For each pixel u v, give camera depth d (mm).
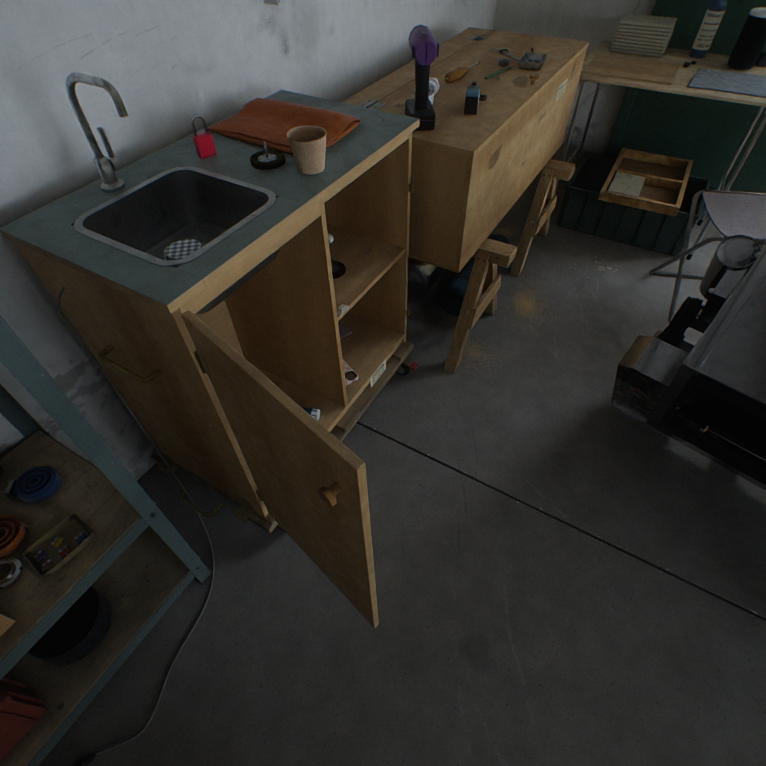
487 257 1614
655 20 2050
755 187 2423
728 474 1525
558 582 1313
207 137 1024
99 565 955
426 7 1953
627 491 1491
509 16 2510
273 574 1339
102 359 975
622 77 1920
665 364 1216
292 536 1187
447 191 1348
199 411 998
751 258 1111
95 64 987
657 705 1127
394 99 1483
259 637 1235
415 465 1564
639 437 1622
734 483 1504
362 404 1580
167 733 1107
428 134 1307
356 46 1668
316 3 1438
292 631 1242
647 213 2234
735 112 2273
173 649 1220
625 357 1287
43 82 922
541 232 2415
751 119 2260
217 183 995
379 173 1312
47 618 891
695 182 2382
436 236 1469
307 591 1308
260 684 1166
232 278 840
